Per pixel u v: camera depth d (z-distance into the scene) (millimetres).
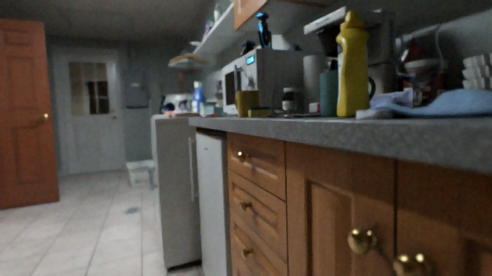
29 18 3439
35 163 2814
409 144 257
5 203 2719
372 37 836
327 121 368
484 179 235
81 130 4336
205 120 1071
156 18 3591
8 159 2712
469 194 246
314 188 483
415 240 299
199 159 1371
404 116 372
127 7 3201
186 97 3596
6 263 1685
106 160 4496
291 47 1166
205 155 1232
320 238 466
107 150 4500
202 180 1331
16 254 1795
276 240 625
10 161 2720
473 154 207
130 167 3822
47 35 4060
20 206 2809
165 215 1504
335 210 425
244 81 1155
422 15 843
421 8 844
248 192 779
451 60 772
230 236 1008
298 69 1105
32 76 2773
